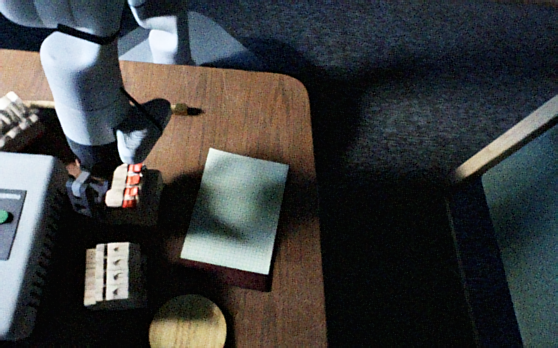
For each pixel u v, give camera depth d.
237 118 0.782
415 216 1.021
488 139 1.697
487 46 1.870
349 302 0.935
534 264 0.826
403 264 0.976
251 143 0.766
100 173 0.570
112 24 0.411
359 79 1.749
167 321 0.638
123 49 1.346
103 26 0.406
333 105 1.694
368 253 0.978
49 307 0.612
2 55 0.789
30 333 0.570
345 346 0.901
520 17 1.948
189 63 1.190
